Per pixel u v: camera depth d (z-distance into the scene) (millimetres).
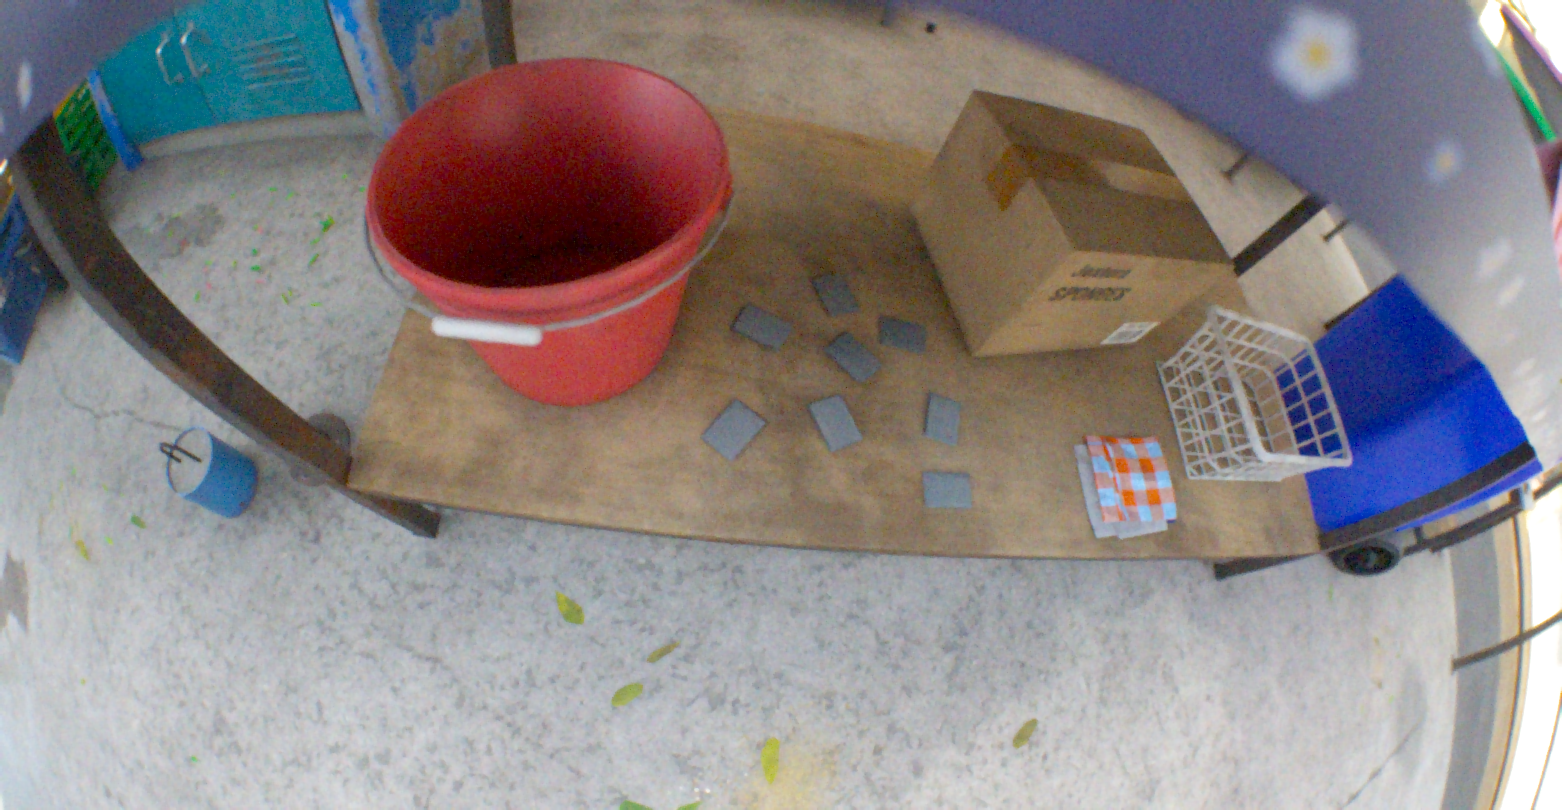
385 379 459
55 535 374
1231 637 824
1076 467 593
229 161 760
